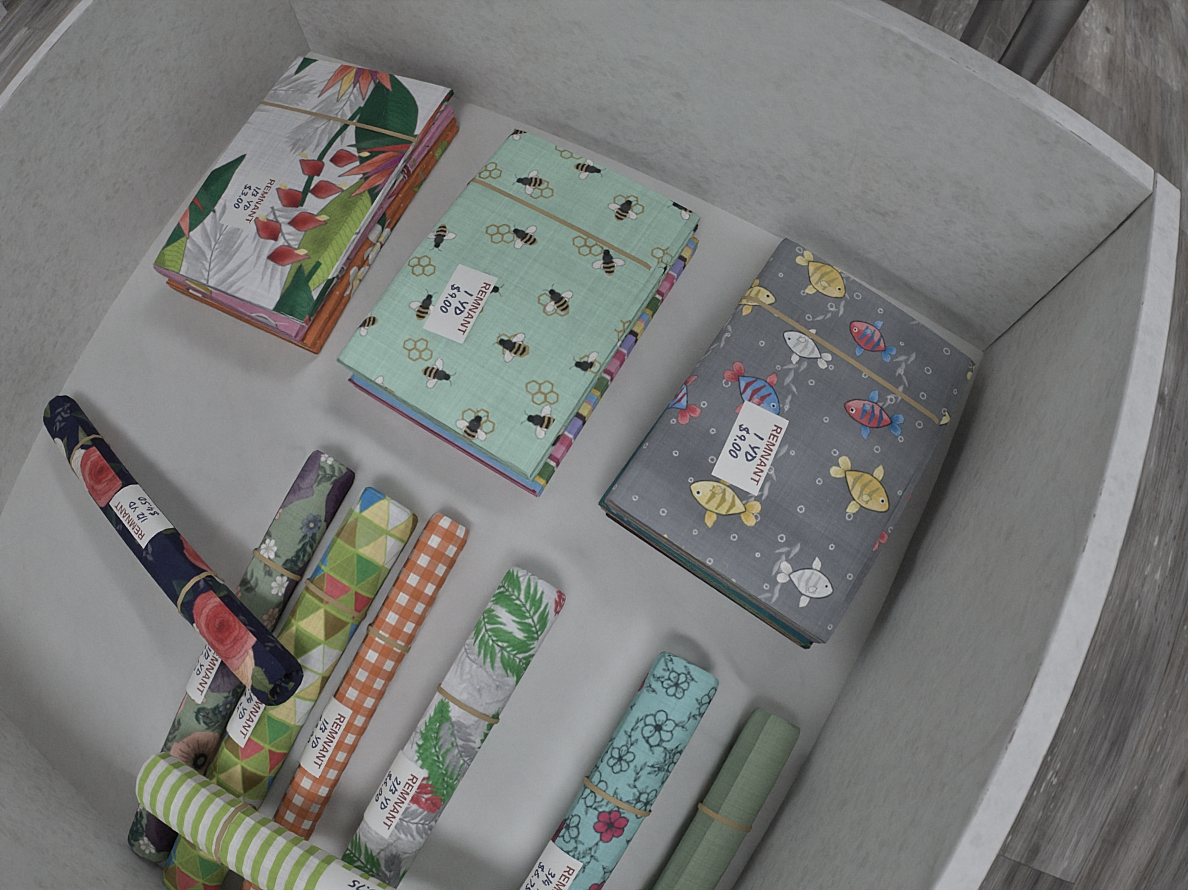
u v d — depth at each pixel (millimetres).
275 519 415
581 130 486
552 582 437
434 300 437
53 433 424
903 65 300
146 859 387
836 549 394
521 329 433
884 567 439
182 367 468
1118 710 954
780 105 372
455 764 384
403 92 467
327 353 469
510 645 395
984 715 242
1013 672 238
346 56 520
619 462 453
